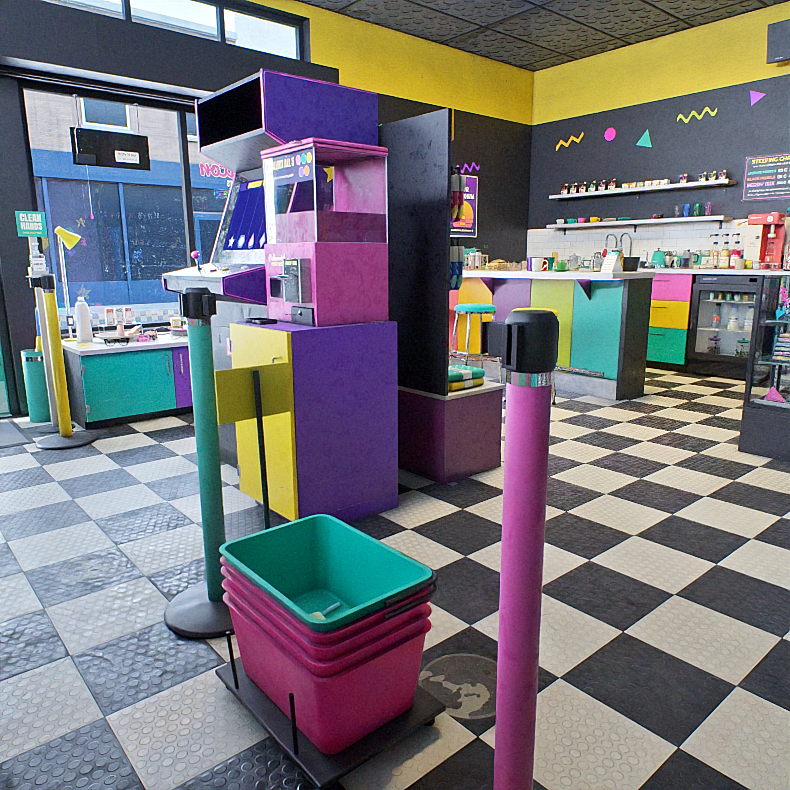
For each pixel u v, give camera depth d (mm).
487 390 2969
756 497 2713
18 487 2882
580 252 6868
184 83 4290
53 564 2150
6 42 3612
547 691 1506
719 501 2671
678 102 5868
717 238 5768
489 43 6096
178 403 4136
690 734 1368
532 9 5257
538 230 7243
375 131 2825
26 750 1334
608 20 5518
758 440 3271
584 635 1729
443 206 2636
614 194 6447
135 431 3814
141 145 4501
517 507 894
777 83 5242
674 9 5271
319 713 1220
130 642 1708
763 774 1261
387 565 1441
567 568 2102
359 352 2364
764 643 1688
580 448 3424
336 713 1223
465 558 2176
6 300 4068
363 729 1293
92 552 2236
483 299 5413
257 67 4608
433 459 2910
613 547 2252
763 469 3069
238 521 2494
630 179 6328
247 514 2562
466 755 1314
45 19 3717
